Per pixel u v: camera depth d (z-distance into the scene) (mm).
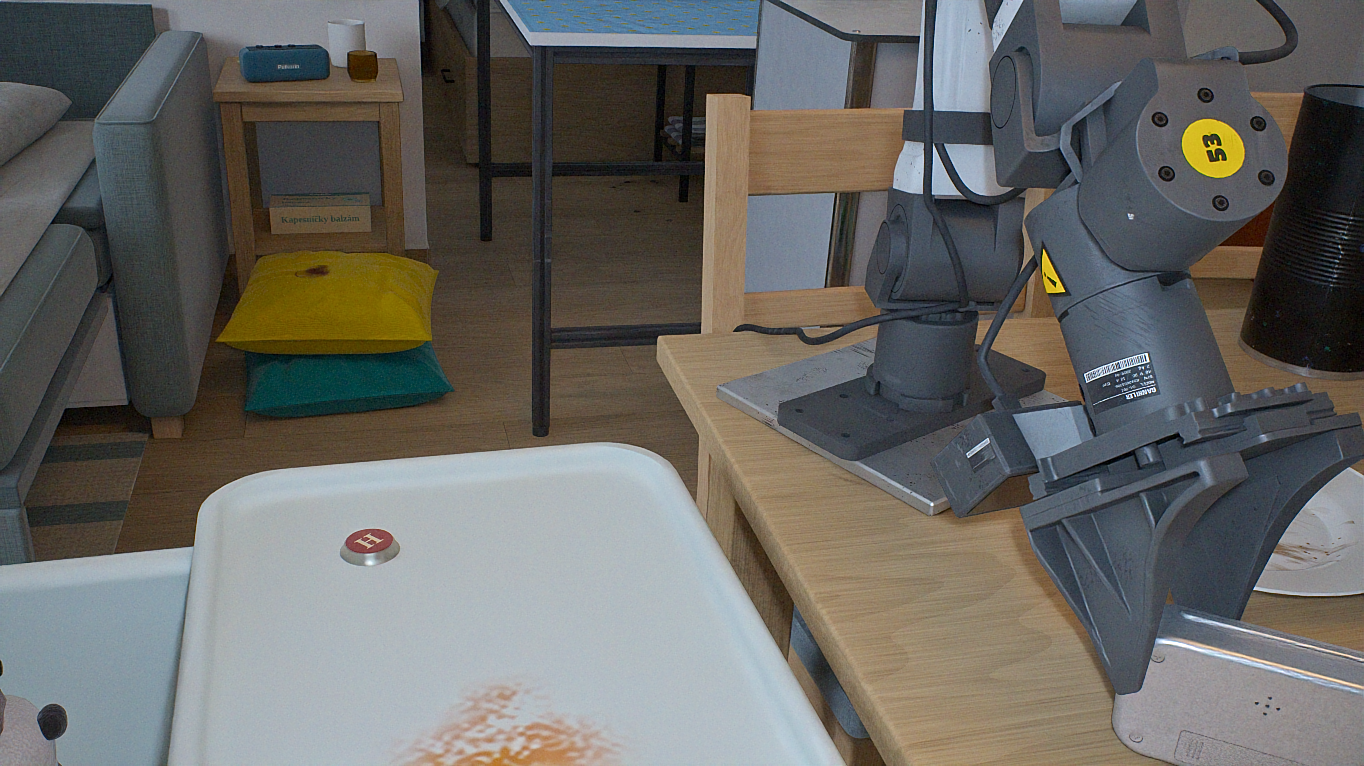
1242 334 967
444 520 693
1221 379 492
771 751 535
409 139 3046
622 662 586
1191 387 486
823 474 743
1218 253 1511
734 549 920
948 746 528
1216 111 448
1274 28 3508
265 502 698
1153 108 446
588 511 710
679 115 4201
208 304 2545
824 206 1665
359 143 3021
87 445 2248
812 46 1684
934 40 711
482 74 3236
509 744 530
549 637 600
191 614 579
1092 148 490
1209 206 437
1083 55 525
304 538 668
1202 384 487
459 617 611
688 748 534
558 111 4093
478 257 3308
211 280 2619
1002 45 570
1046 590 641
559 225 3600
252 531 672
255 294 2368
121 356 2244
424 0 5765
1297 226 898
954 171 706
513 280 3162
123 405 2411
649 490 735
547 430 2386
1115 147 462
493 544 673
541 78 2093
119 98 2139
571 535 686
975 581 646
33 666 659
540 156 2149
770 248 1915
